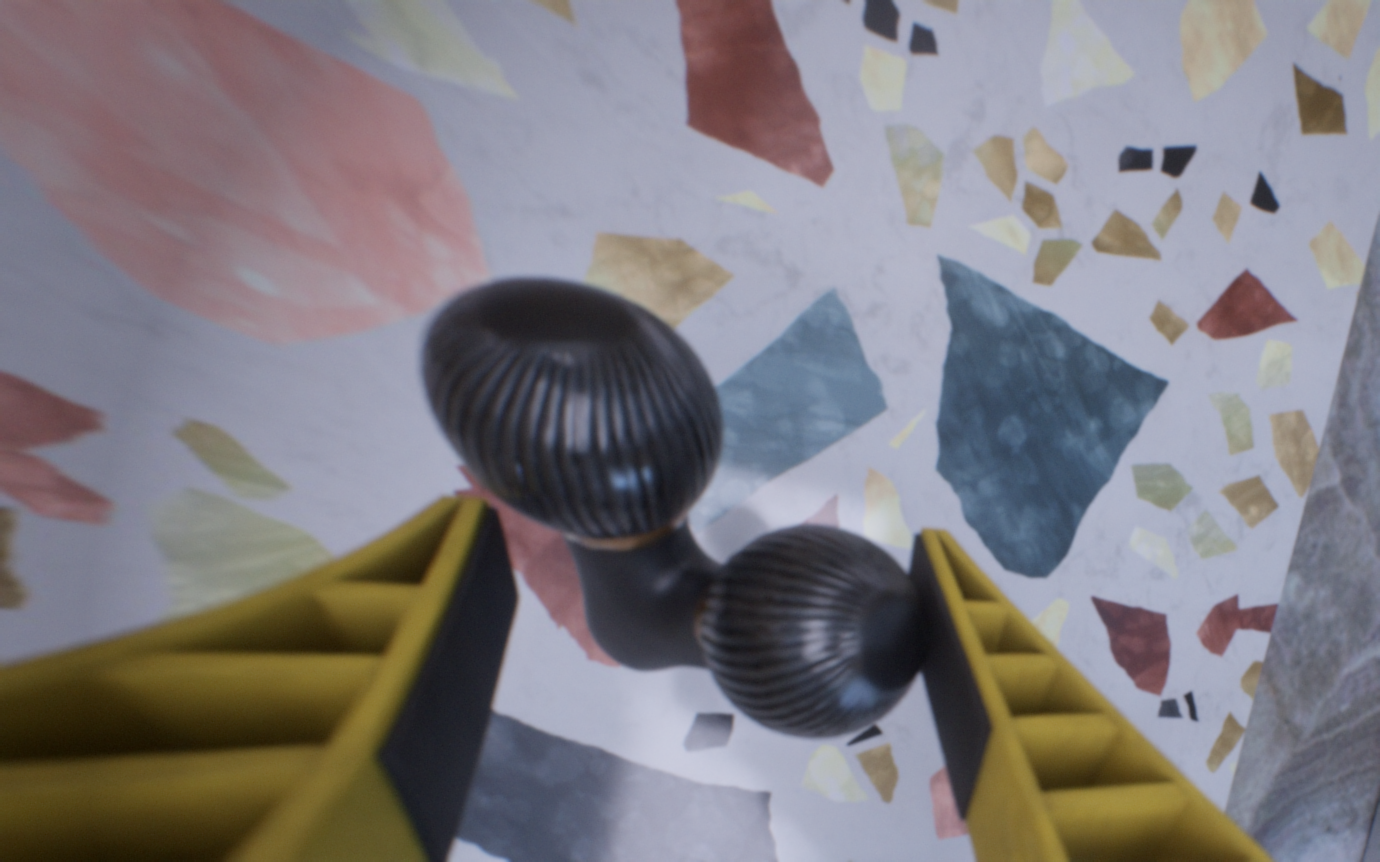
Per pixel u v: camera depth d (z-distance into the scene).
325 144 0.201
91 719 0.069
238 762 0.063
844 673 0.096
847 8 0.228
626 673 0.230
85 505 0.198
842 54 0.228
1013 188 0.248
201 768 0.063
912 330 0.244
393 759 0.067
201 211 0.198
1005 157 0.246
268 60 0.199
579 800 0.230
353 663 0.072
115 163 0.196
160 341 0.198
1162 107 0.261
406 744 0.068
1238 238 0.276
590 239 0.213
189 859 0.067
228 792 0.064
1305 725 0.317
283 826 0.060
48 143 0.195
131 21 0.196
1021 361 0.257
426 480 0.209
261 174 0.199
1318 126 0.281
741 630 0.094
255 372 0.200
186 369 0.198
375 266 0.203
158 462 0.199
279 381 0.201
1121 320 0.266
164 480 0.199
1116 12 0.252
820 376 0.237
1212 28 0.263
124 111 0.196
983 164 0.244
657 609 0.110
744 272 0.226
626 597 0.109
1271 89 0.273
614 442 0.085
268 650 0.075
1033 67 0.246
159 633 0.071
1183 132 0.265
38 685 0.067
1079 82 0.251
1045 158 0.250
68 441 0.197
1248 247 0.278
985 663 0.096
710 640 0.098
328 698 0.073
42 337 0.195
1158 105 0.260
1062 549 0.270
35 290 0.195
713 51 0.218
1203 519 0.286
